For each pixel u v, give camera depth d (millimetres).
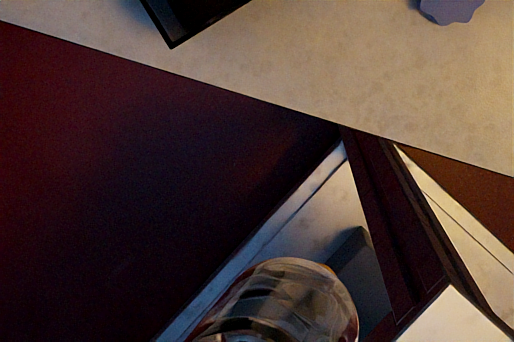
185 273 1534
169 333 1403
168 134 1504
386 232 812
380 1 581
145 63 589
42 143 1509
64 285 1540
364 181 1028
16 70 1494
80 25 586
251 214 1519
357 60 586
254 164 1508
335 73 588
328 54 586
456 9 565
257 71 588
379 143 1117
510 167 594
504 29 582
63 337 1552
